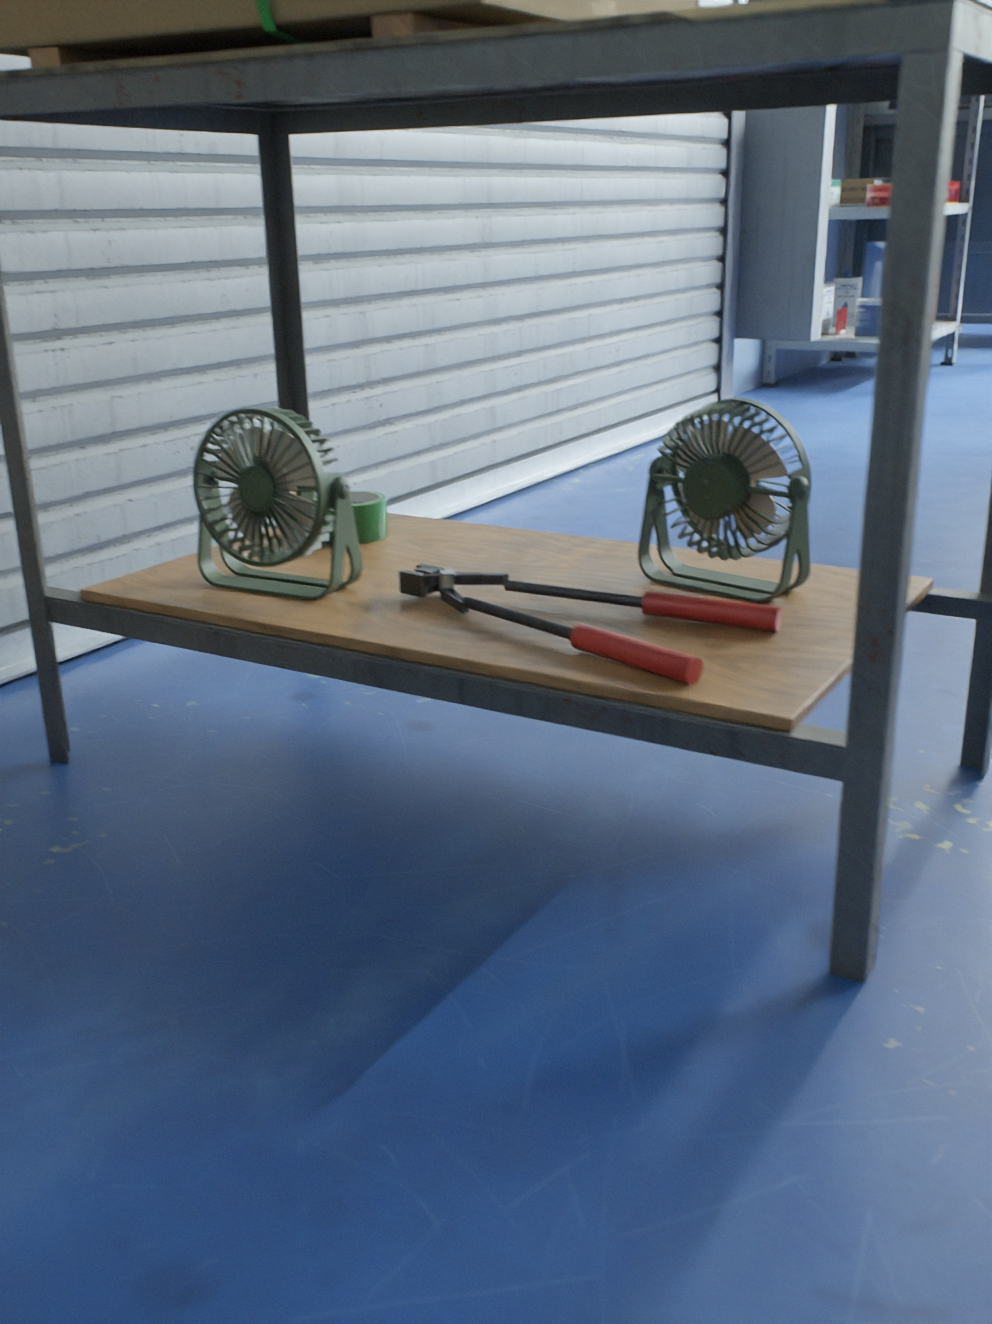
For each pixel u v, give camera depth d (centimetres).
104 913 118.2
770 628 122.7
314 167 218.0
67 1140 89.7
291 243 170.7
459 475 269.3
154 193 187.2
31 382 174.0
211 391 203.1
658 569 142.2
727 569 144.6
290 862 126.6
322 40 121.0
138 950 112.2
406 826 133.4
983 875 121.9
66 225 176.3
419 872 124.2
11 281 170.7
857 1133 88.8
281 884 122.5
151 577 145.8
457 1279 77.5
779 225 375.3
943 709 161.1
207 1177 86.0
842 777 101.4
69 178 174.4
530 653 118.9
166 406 195.3
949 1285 76.6
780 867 123.9
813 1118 90.3
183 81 113.4
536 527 255.3
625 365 331.1
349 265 228.5
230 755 151.6
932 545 236.2
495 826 133.0
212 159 197.2
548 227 284.2
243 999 104.9
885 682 97.0
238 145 200.1
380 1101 92.7
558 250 290.1
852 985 105.3
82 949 112.5
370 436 241.1
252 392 211.1
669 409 355.7
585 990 105.2
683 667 109.6
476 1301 75.9
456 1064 96.5
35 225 172.2
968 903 117.1
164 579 144.9
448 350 258.1
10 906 119.8
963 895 118.5
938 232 87.6
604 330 315.2
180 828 134.0
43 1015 103.5
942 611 141.0
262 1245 80.3
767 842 128.7
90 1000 105.3
